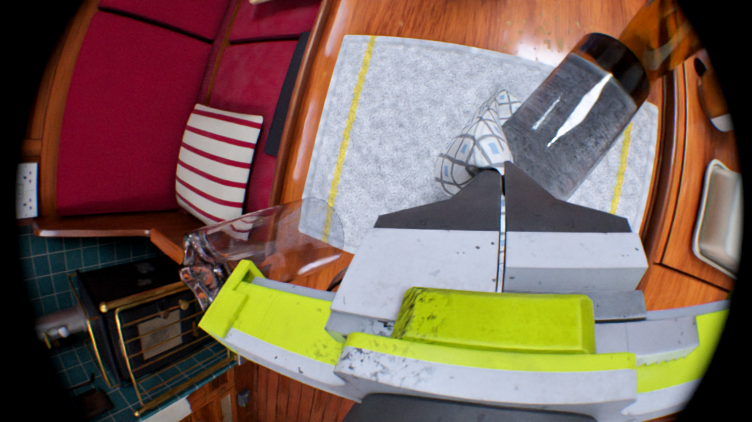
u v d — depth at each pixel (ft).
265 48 2.245
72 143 1.409
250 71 2.278
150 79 1.937
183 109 2.416
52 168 1.337
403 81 0.871
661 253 0.621
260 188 2.279
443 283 0.207
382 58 0.888
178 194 2.364
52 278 1.549
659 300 0.622
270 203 1.037
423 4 0.834
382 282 0.223
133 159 2.048
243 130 2.031
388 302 0.208
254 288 0.307
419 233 0.253
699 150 0.526
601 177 0.684
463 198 0.300
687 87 0.514
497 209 0.264
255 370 4.601
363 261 0.246
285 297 0.285
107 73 1.505
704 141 0.510
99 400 1.164
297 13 2.091
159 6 1.674
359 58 0.915
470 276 0.204
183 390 1.890
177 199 2.447
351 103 0.938
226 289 0.310
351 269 0.243
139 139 2.046
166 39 1.926
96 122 1.576
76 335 1.617
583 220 0.215
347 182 0.963
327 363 0.217
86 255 2.035
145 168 2.202
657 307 0.625
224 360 2.420
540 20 0.706
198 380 2.059
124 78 1.684
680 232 0.586
